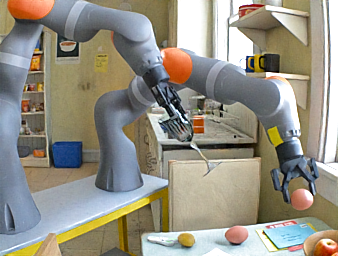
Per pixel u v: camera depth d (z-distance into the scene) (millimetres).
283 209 1426
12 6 773
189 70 953
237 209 1296
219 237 947
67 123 4315
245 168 1295
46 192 1246
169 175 1261
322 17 1018
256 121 1732
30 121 4189
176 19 2808
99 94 4314
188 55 971
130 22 825
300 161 770
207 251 862
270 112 759
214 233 976
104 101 1271
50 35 3988
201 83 943
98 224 1078
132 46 858
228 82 859
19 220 872
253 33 1578
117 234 2345
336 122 1068
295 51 1298
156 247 885
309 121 1174
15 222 860
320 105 1083
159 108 2922
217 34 2601
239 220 1301
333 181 994
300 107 1282
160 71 879
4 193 852
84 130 4368
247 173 1299
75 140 4373
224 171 1285
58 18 827
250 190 1304
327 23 1012
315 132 1128
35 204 1009
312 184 749
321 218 1080
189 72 954
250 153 1763
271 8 1101
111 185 1328
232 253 845
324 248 691
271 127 785
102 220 1095
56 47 4106
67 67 4181
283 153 766
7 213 857
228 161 1289
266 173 1654
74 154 4059
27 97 4125
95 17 830
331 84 1038
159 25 4264
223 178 1287
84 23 837
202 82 939
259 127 1743
